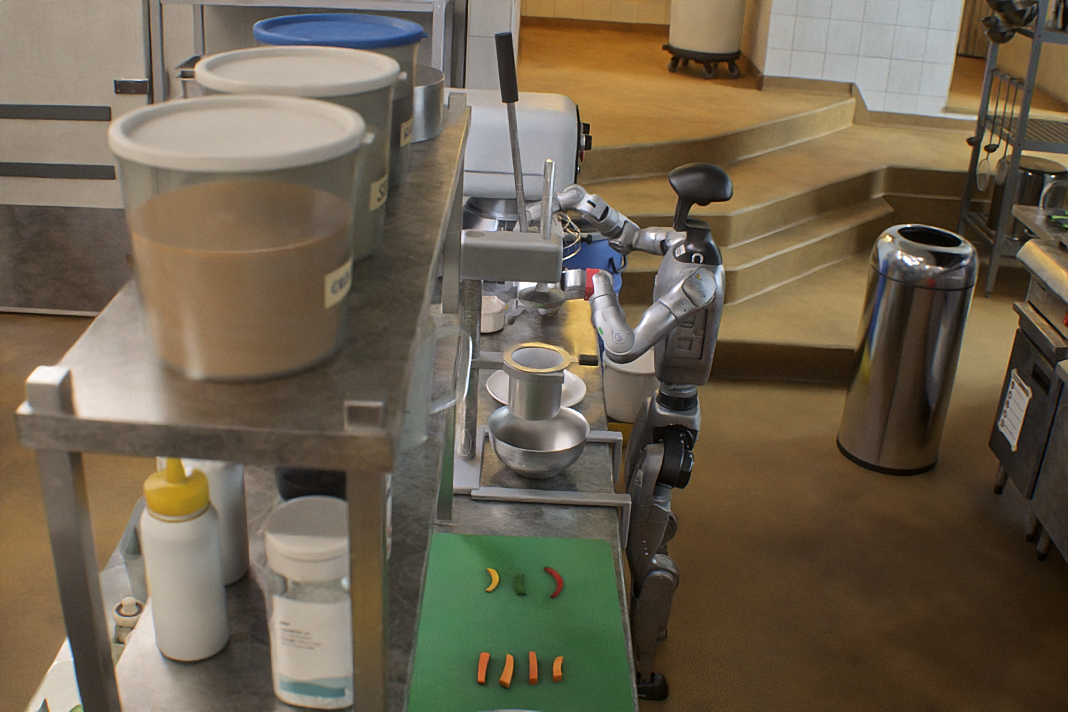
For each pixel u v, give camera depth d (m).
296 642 0.899
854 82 6.537
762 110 6.057
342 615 0.889
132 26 4.167
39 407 0.744
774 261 4.917
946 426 4.191
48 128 4.330
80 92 4.271
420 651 1.538
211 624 0.966
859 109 6.589
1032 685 2.845
